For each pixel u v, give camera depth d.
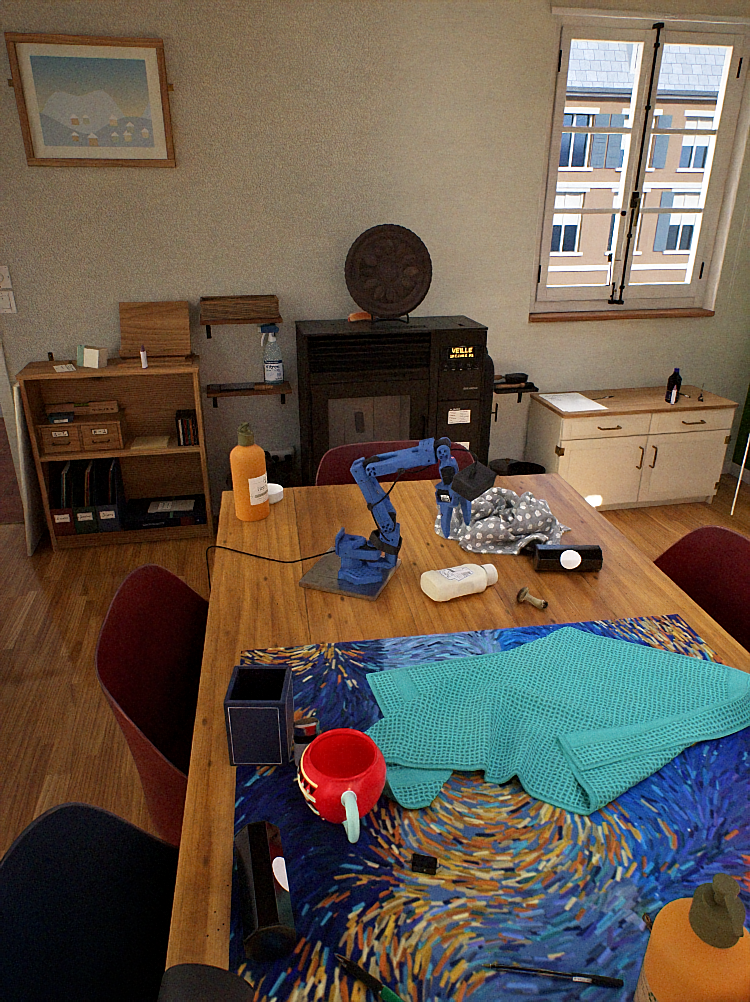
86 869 0.880
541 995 0.674
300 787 0.840
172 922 0.742
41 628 2.570
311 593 1.351
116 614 1.253
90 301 2.969
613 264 3.446
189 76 2.719
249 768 0.938
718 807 0.880
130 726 1.037
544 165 3.201
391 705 1.050
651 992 0.572
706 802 0.887
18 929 0.770
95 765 1.956
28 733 2.071
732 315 3.614
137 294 2.996
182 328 3.003
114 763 1.963
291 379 3.279
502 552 1.497
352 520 1.651
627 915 0.748
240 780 0.919
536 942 0.721
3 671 2.339
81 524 3.070
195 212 2.915
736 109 3.276
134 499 3.326
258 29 2.704
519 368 3.491
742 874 0.794
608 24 3.020
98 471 3.178
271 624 1.254
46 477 3.022
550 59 2.956
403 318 3.147
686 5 2.962
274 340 3.129
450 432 3.105
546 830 0.848
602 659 1.154
